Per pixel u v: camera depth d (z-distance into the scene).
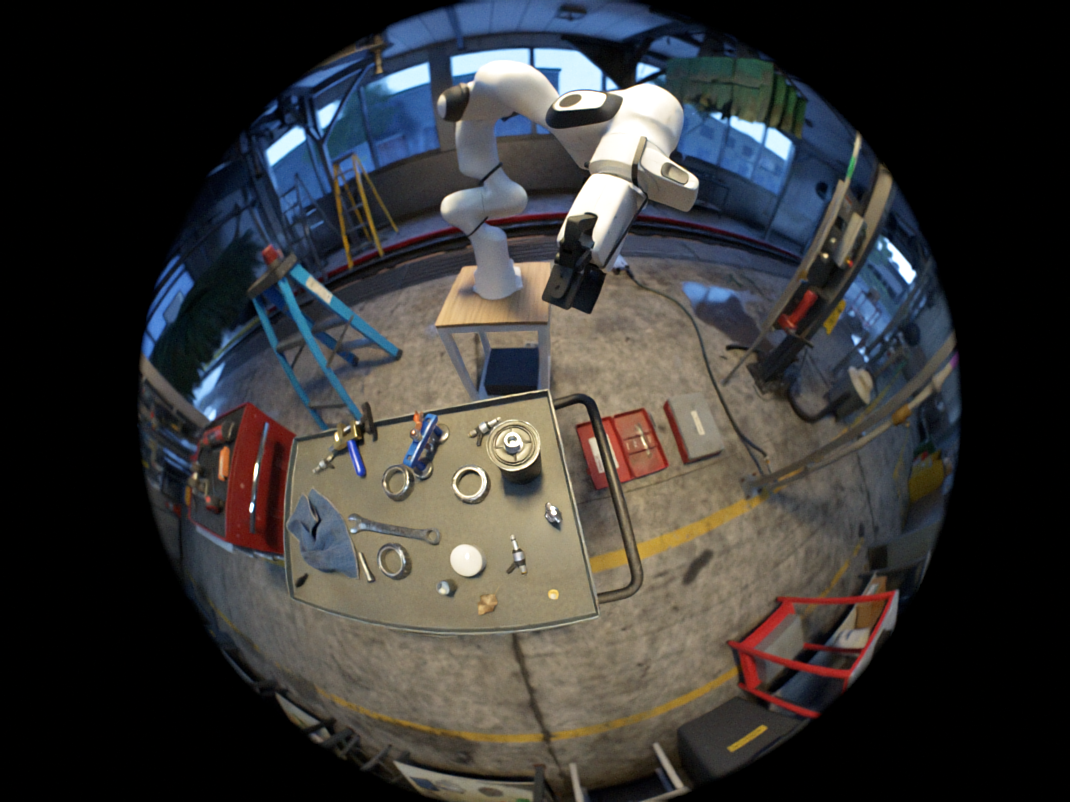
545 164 3.248
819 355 1.828
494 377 1.242
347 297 2.268
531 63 1.300
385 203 3.082
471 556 0.351
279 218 1.996
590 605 0.342
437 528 0.407
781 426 1.406
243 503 0.314
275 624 0.546
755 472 1.255
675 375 1.619
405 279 2.297
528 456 0.358
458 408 0.518
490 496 0.441
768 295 2.308
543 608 0.341
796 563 0.899
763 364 1.547
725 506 1.171
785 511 1.098
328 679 0.460
